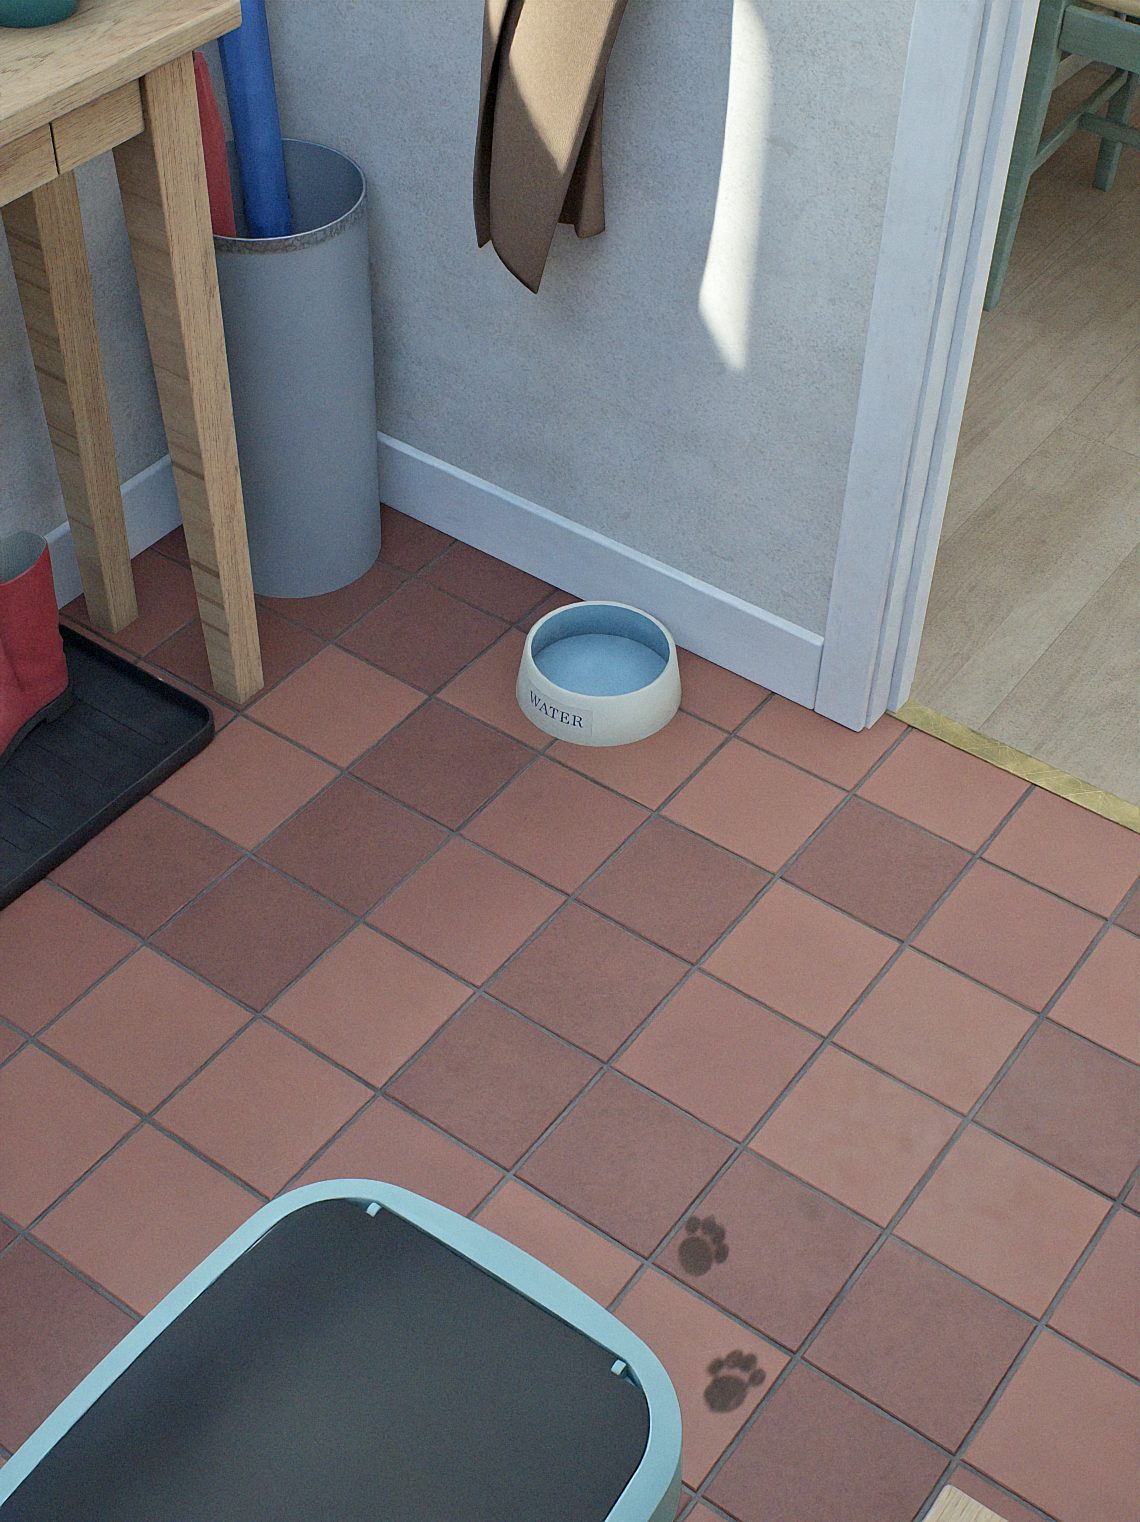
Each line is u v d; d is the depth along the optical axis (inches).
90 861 83.47
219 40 84.71
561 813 85.93
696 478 87.65
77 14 68.26
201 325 77.16
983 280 76.16
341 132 88.70
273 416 88.39
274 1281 43.14
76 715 89.44
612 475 90.69
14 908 81.58
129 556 91.85
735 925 81.80
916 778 87.85
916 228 73.05
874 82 71.38
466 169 85.48
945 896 83.13
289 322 85.24
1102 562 98.73
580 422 90.00
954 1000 79.10
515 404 91.87
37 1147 73.45
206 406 79.47
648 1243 71.08
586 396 88.85
